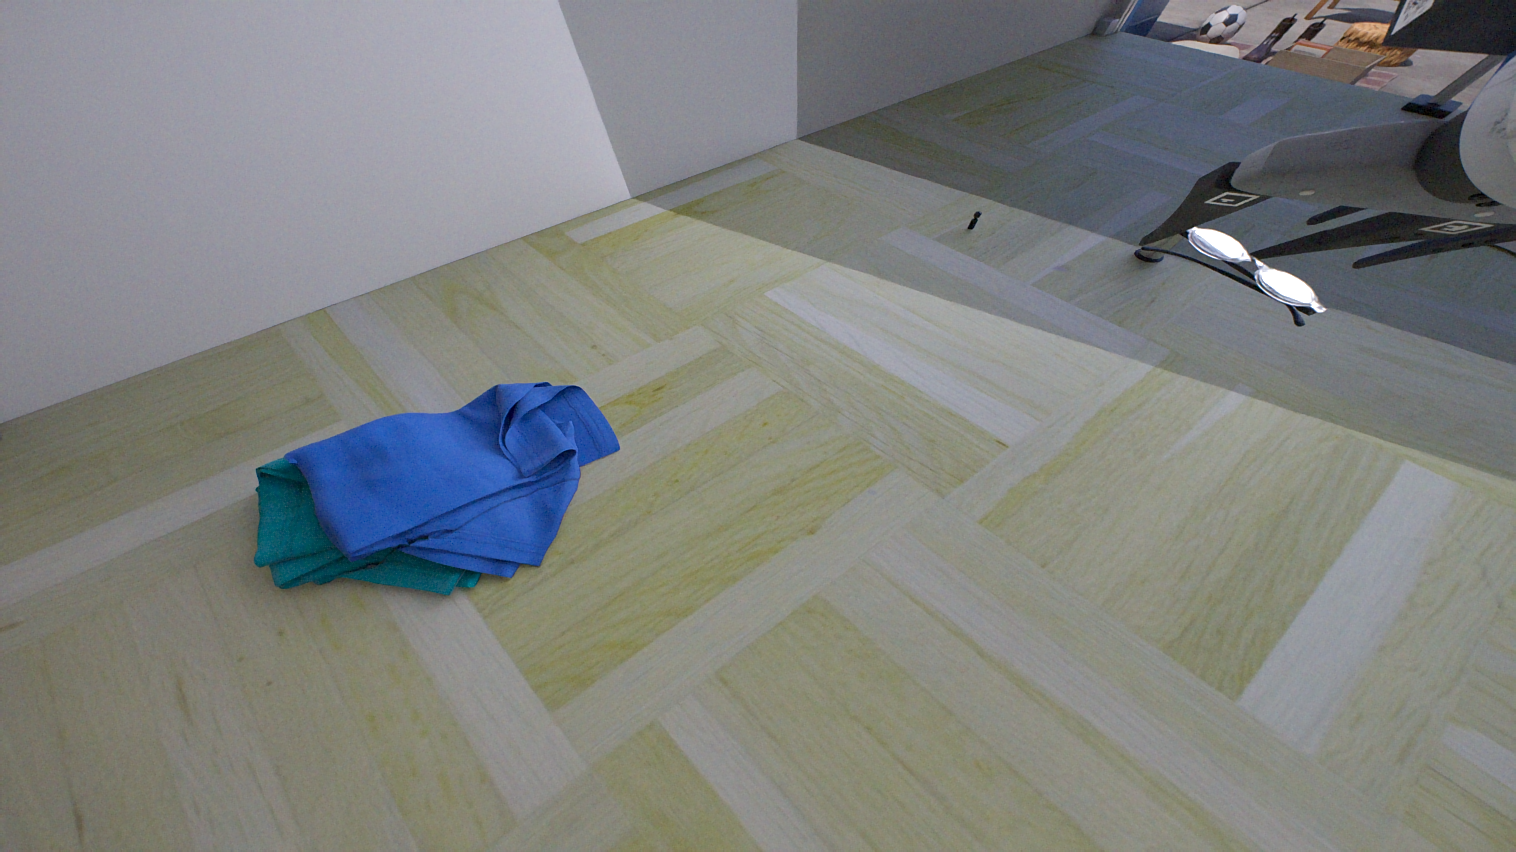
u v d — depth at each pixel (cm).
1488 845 24.3
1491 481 36.1
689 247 53.0
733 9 47.9
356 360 43.5
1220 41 269.3
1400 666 28.9
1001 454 37.6
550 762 26.4
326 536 31.5
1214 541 33.5
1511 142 15.8
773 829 24.7
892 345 44.4
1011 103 73.6
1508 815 24.9
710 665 29.1
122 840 24.5
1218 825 24.7
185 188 34.9
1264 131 68.1
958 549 33.2
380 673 28.9
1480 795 25.4
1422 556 32.8
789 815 25.0
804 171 62.2
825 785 25.7
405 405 40.5
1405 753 26.5
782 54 55.3
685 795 25.5
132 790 25.7
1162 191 59.2
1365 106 72.6
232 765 26.3
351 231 43.5
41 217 32.0
